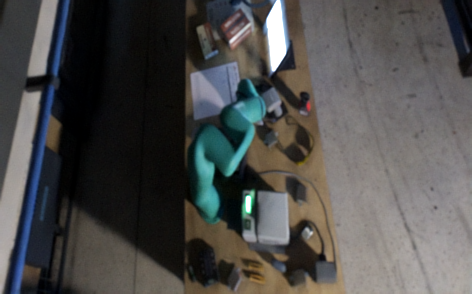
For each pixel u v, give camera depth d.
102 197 3.040
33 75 0.808
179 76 3.320
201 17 2.382
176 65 3.373
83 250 2.909
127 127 3.238
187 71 2.246
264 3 2.310
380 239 2.494
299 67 2.092
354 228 2.550
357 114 2.840
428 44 2.934
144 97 3.318
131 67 3.479
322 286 1.665
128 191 3.009
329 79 2.996
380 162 2.675
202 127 1.468
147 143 3.135
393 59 2.947
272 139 1.937
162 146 3.093
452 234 2.422
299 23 2.203
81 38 3.241
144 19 3.671
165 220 2.851
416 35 2.983
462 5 2.805
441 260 2.381
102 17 3.712
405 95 2.819
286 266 1.725
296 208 1.810
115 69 3.512
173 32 3.527
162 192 2.941
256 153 1.956
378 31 3.066
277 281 1.710
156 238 2.815
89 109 3.292
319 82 3.005
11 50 0.711
